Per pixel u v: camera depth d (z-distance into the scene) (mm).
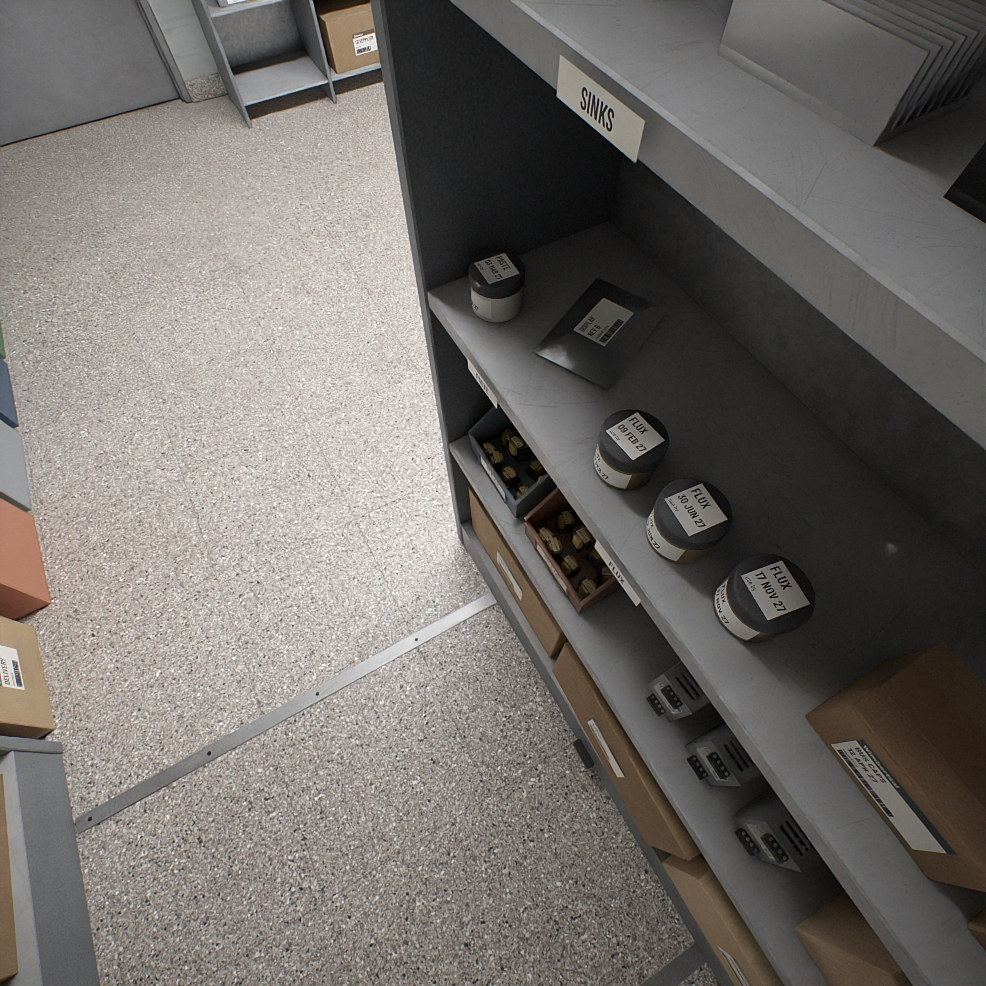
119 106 2553
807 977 671
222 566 1490
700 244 663
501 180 652
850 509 566
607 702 849
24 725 1212
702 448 603
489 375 656
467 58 526
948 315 190
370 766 1252
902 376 209
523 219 715
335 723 1297
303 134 2492
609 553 562
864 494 574
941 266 202
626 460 529
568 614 891
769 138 243
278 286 2015
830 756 456
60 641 1396
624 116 268
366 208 2230
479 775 1242
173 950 1097
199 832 1194
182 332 1908
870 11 229
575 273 740
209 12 2143
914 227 213
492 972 1076
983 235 210
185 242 2138
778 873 722
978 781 380
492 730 1287
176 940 1105
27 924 998
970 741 392
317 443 1680
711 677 487
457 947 1095
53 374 1822
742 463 594
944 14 226
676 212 674
